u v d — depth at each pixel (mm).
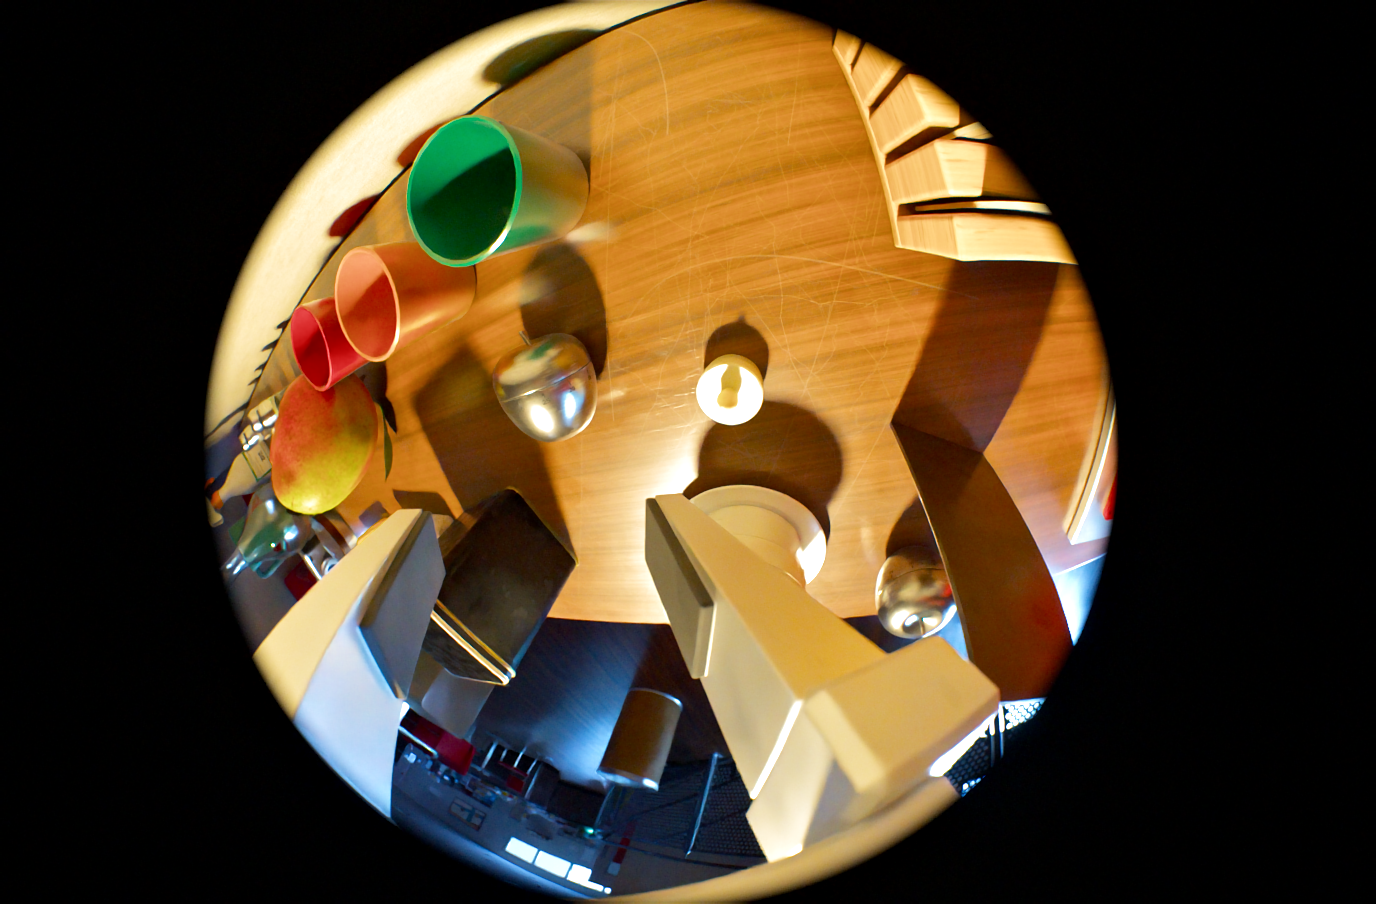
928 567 209
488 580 270
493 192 200
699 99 148
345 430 255
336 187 170
